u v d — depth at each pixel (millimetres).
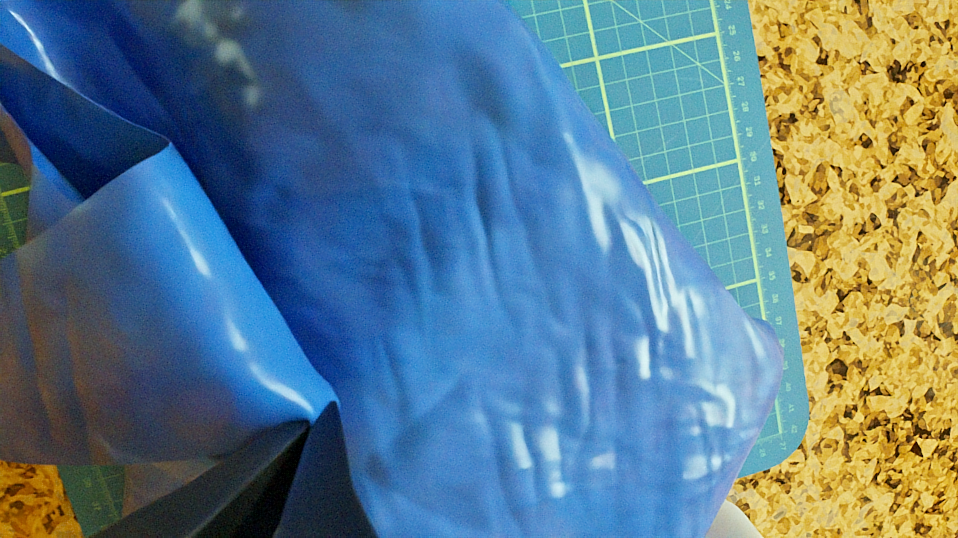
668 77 212
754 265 226
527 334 137
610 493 158
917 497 254
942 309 243
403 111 123
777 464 239
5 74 123
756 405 171
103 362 111
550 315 136
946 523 258
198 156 144
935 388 248
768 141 220
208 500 82
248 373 104
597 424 150
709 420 162
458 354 135
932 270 240
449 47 121
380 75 122
